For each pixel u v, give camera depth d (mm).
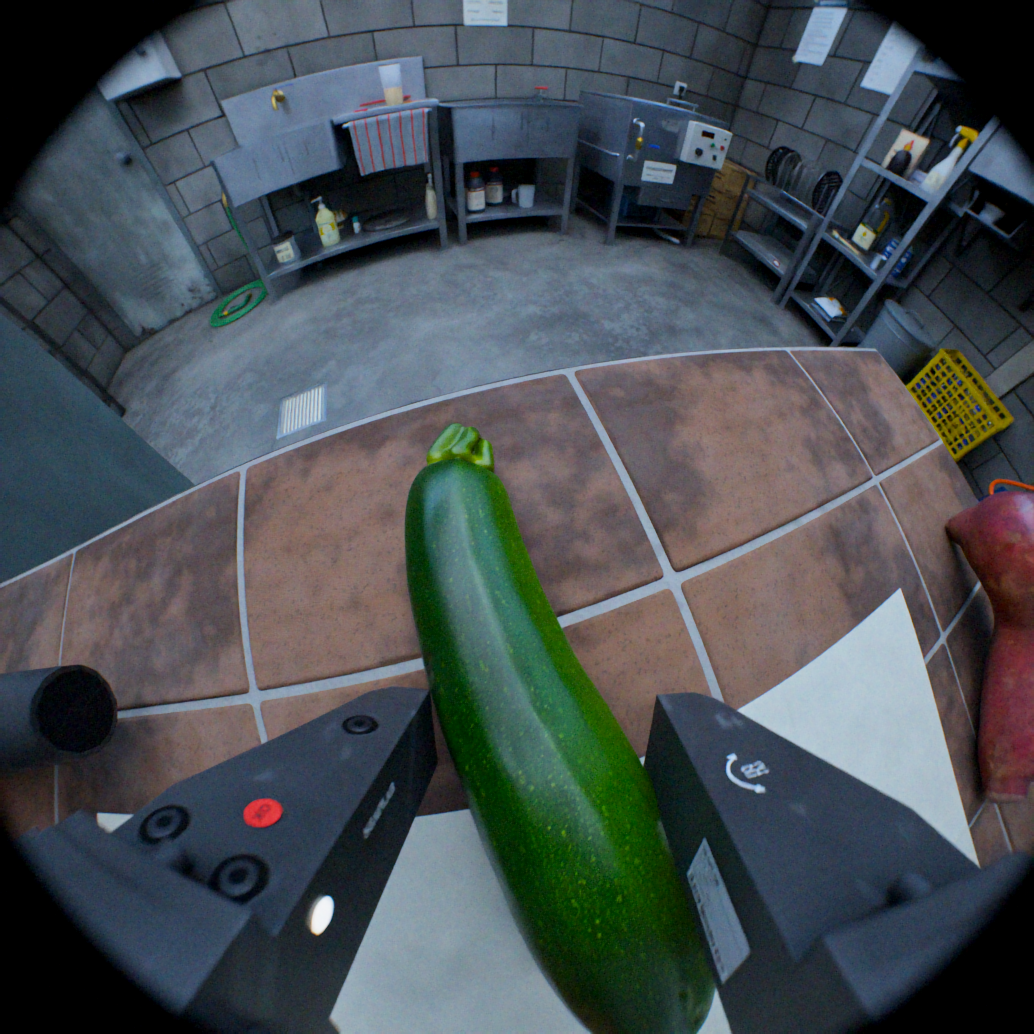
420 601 92
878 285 966
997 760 72
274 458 147
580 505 143
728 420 165
